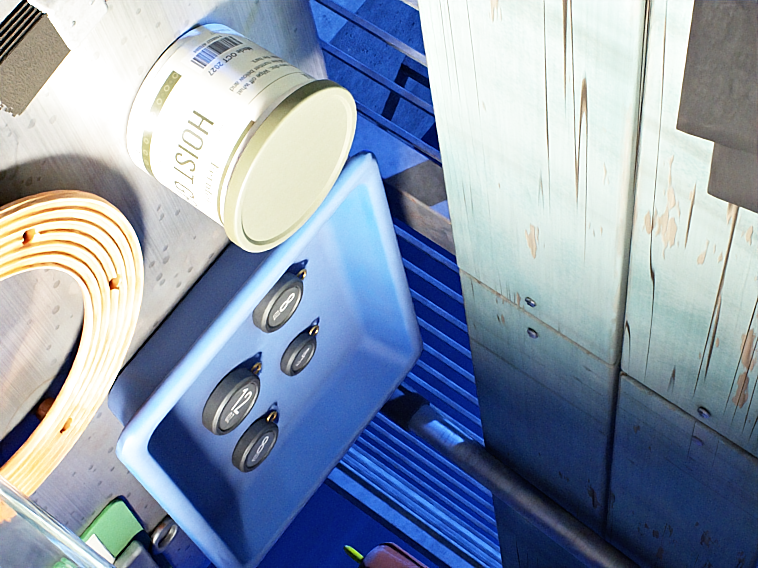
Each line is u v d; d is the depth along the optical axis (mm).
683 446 1175
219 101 805
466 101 935
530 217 1014
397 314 1226
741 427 1069
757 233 829
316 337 1222
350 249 1143
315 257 1133
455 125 974
